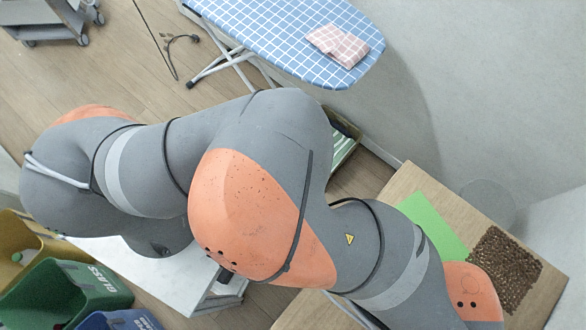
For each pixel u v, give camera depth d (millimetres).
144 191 385
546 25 770
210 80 2024
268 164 282
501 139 1135
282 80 1950
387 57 1221
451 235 826
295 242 285
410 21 1030
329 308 765
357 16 1063
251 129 299
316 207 306
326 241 307
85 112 520
